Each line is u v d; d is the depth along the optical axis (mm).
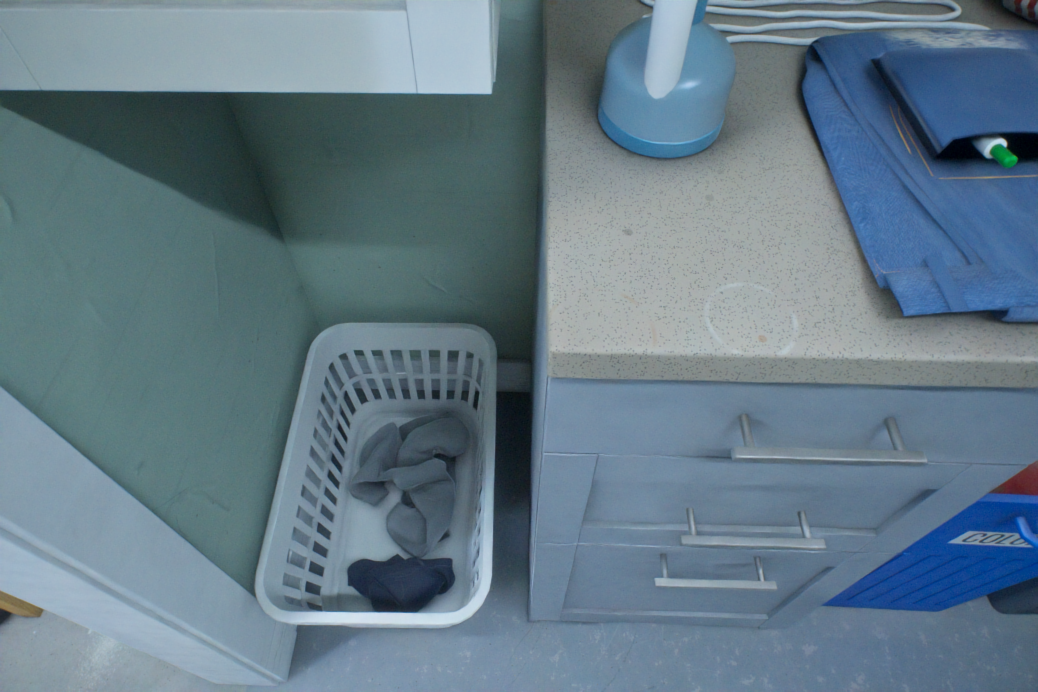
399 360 1396
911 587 1060
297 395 1206
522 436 1416
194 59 456
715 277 461
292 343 1175
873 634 1171
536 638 1173
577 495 662
